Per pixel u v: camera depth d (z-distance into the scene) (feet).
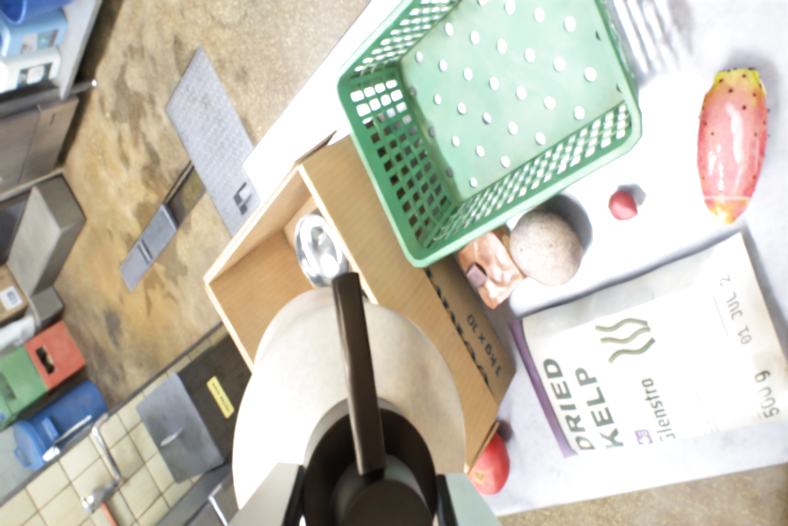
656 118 1.544
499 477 2.142
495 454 2.137
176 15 6.240
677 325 1.583
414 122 1.948
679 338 1.591
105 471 5.538
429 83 1.888
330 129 2.222
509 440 2.254
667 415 1.696
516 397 2.158
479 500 0.379
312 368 0.456
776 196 1.448
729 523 4.583
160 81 6.811
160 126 7.129
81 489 5.348
